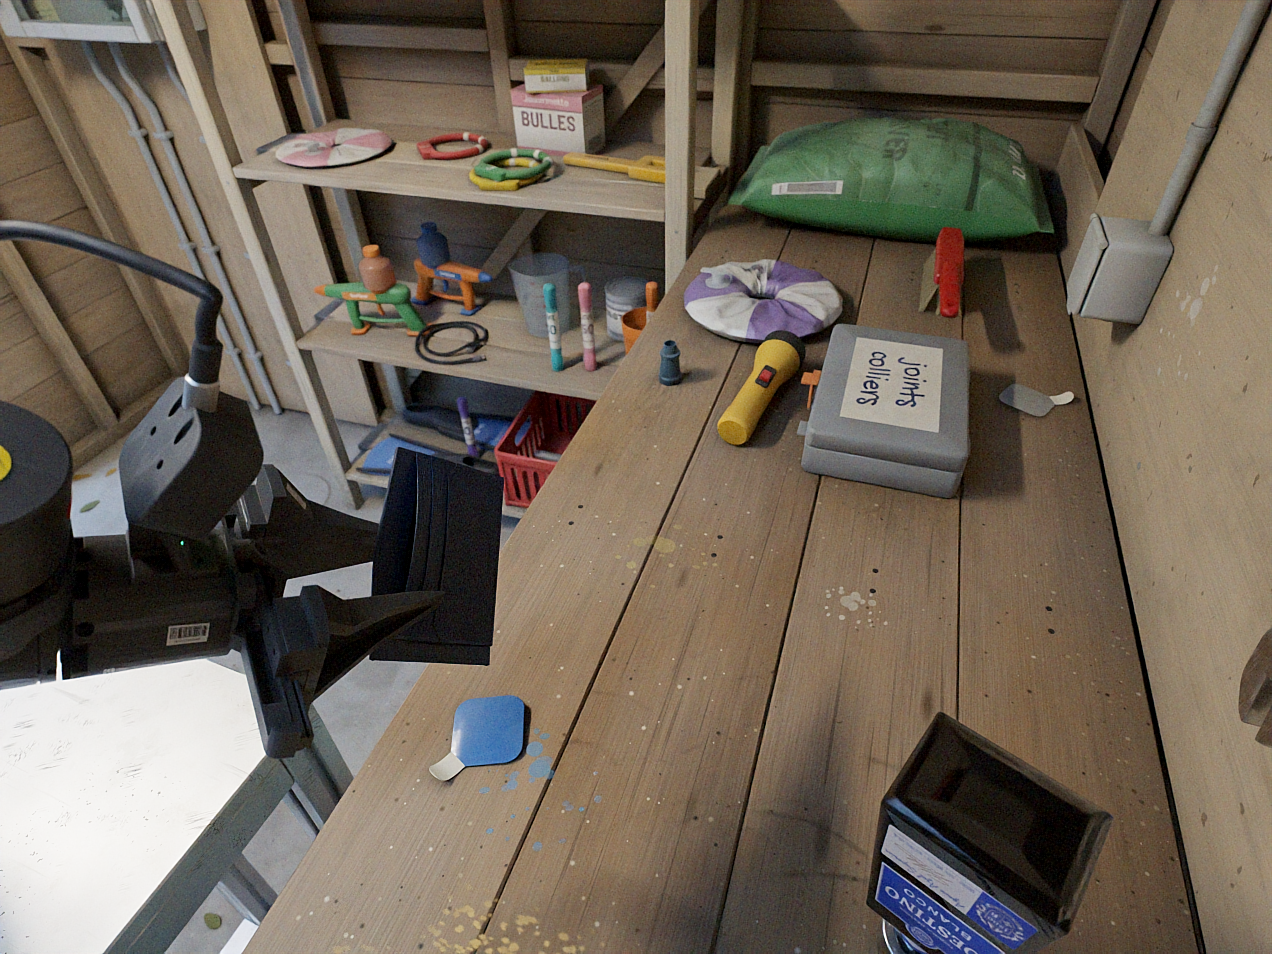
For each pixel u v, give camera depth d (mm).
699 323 973
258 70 1626
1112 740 529
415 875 473
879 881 370
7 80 1854
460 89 1572
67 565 272
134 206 2004
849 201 1132
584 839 487
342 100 1678
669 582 653
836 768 519
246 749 528
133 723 546
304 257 1920
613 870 472
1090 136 1223
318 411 1787
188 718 548
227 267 2033
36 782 513
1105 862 467
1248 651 444
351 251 1830
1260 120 563
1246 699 360
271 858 1316
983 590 636
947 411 740
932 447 698
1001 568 654
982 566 656
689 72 1048
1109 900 451
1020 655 585
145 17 1468
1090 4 1156
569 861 477
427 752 537
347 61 1615
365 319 1667
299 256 1923
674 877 468
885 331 860
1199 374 580
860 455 724
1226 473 510
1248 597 455
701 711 556
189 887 486
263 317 2111
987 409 832
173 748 530
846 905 453
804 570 659
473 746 537
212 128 1372
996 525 694
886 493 732
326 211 1887
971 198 1077
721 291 1001
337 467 1903
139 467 278
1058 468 753
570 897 461
